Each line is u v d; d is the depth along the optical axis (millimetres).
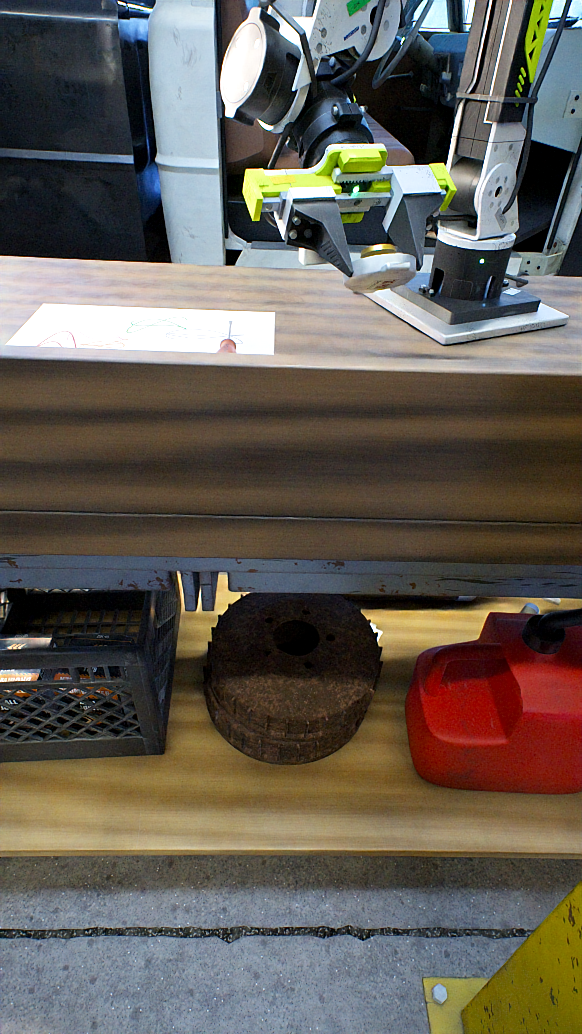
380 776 949
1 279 806
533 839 884
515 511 424
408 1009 898
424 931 980
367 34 479
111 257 1851
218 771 945
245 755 968
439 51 2658
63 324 690
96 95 1579
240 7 1628
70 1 1491
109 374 352
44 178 1700
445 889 1024
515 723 813
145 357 351
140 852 857
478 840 879
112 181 1705
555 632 813
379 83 2617
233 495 412
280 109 483
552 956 609
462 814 908
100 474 399
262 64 449
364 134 494
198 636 1157
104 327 688
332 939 962
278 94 472
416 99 3107
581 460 396
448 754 874
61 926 963
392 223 504
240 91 471
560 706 796
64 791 912
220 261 1861
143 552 446
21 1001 890
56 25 1499
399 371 353
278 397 363
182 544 442
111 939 952
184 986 909
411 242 483
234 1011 888
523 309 738
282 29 489
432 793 931
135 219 1773
